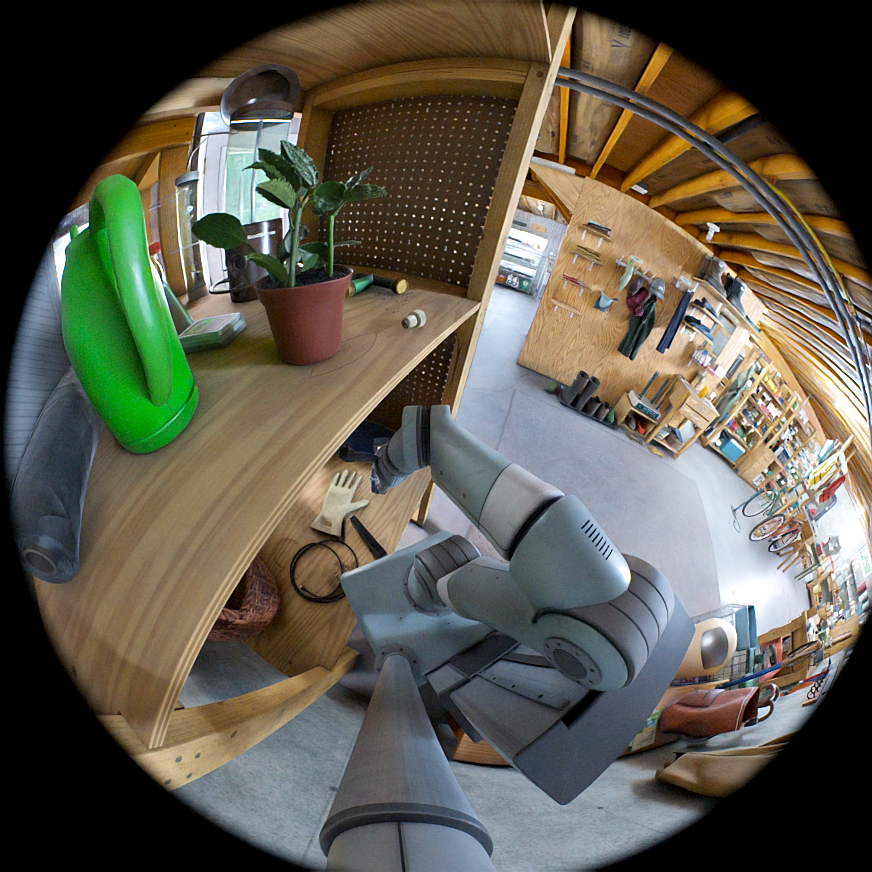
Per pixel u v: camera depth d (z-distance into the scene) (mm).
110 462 88
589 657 96
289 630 458
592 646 97
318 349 224
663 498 1894
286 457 159
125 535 69
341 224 497
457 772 280
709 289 1269
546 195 2011
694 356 1812
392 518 761
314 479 783
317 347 221
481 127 250
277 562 571
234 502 126
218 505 120
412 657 383
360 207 453
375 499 791
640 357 2196
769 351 1651
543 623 135
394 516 767
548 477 1783
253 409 180
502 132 250
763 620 881
